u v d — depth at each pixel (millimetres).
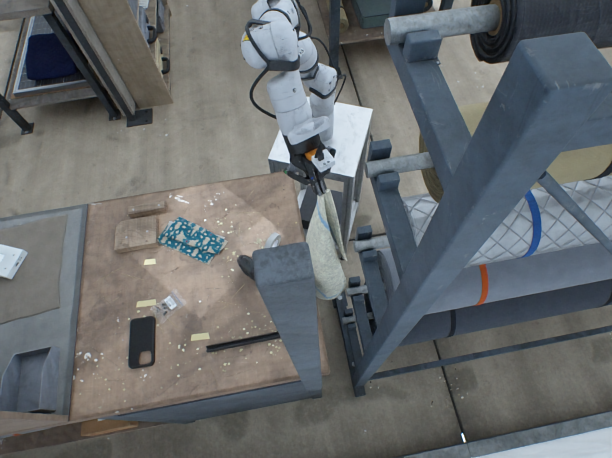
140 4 2846
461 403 1940
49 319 1258
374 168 755
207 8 3377
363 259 1070
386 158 771
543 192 1028
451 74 2956
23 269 1336
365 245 1077
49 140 2756
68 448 1887
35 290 1301
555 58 257
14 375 1154
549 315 1790
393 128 2733
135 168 2629
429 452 1761
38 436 1725
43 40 2714
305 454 1856
